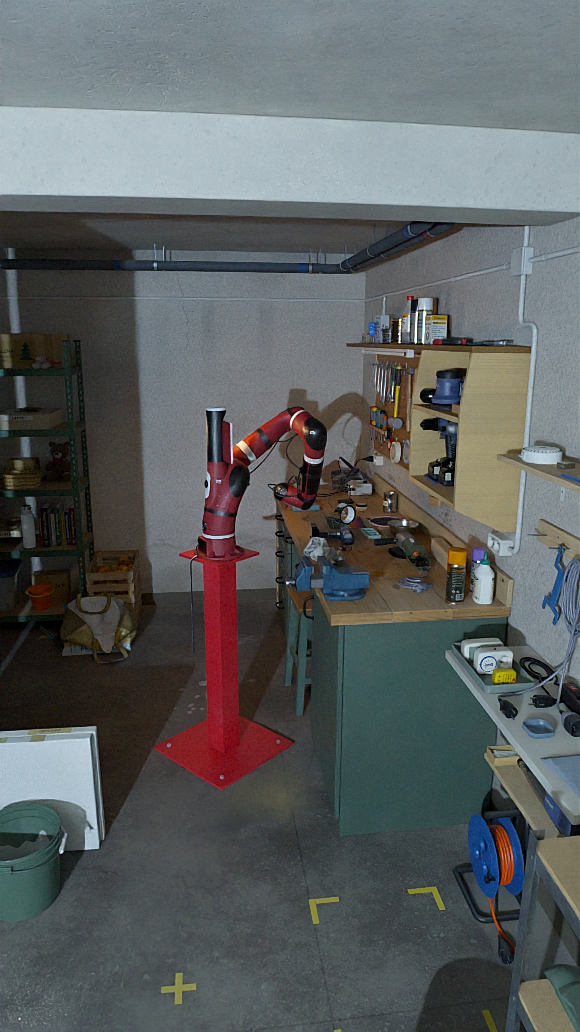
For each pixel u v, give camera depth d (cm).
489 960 202.5
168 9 113.2
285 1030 181.1
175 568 474.8
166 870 237.7
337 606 239.5
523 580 231.5
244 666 389.4
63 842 222.3
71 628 402.3
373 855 245.5
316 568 279.3
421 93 152.0
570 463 184.4
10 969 198.0
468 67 136.9
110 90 150.8
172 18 116.4
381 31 121.2
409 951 205.8
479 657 205.2
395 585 260.4
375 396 416.8
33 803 239.4
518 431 225.8
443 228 252.4
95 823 244.5
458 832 257.2
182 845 249.8
